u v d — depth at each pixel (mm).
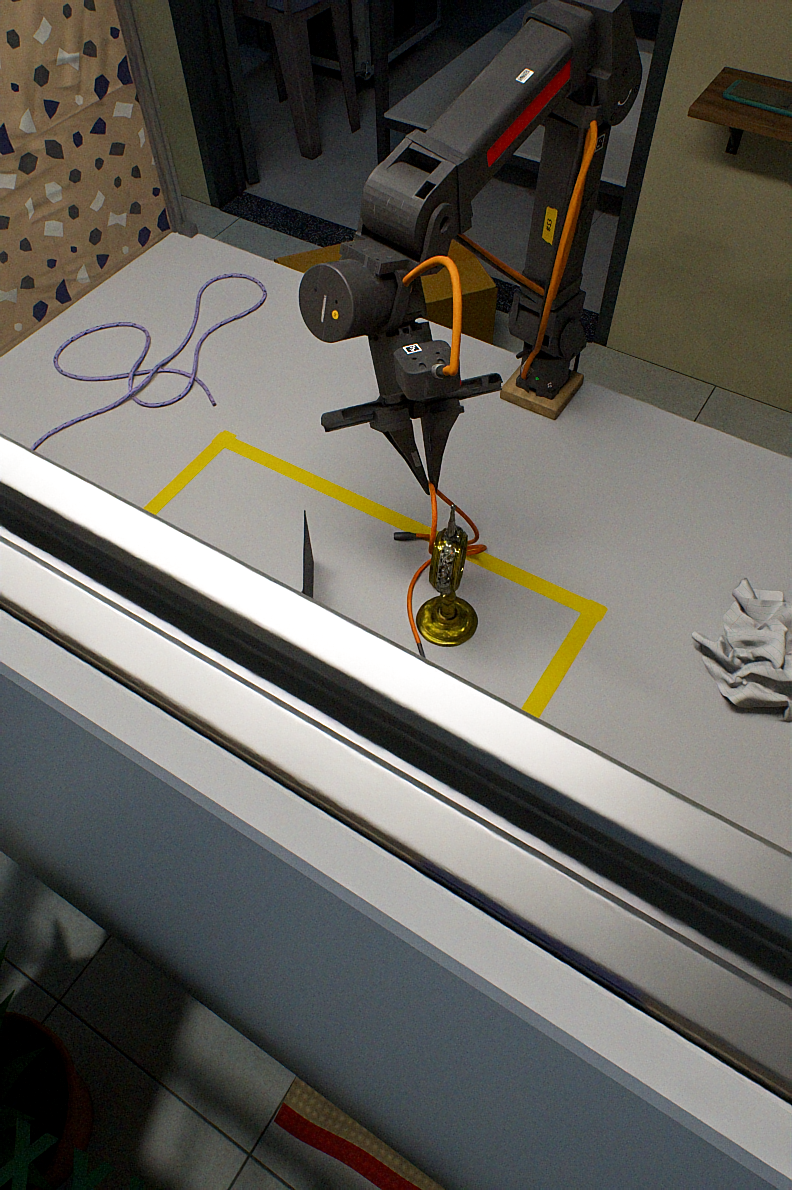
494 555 959
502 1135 145
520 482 1023
